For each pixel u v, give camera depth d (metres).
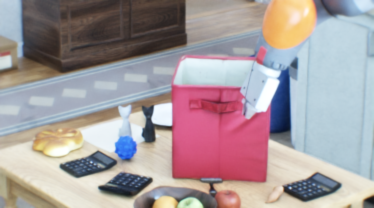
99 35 6.330
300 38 2.583
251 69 2.664
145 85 5.990
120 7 6.376
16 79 6.102
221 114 2.787
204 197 2.604
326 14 2.648
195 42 6.853
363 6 2.517
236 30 7.138
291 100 5.026
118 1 6.355
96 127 3.253
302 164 2.974
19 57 6.525
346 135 4.396
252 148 2.814
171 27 6.687
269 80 2.603
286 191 2.784
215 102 2.777
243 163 2.832
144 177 2.859
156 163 2.979
